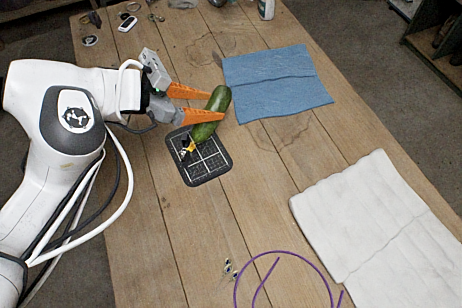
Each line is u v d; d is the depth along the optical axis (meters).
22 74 0.411
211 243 0.655
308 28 2.206
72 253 1.460
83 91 0.433
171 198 0.716
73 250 1.467
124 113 0.492
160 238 0.668
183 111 0.568
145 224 0.686
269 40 0.981
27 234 0.407
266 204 0.693
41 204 0.444
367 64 1.985
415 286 0.575
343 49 2.071
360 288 0.580
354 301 0.569
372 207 0.649
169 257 0.645
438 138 1.663
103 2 2.235
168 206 0.706
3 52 2.288
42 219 0.434
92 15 1.007
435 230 0.627
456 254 0.600
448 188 1.511
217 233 0.666
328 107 0.826
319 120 0.806
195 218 0.686
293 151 0.761
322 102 0.828
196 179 0.734
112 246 0.665
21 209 0.423
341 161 0.738
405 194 0.660
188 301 0.598
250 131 0.801
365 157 0.702
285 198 0.698
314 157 0.749
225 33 1.012
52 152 0.396
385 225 0.628
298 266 0.619
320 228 0.636
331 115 0.811
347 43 2.099
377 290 0.575
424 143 1.653
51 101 0.402
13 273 0.305
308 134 0.785
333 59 2.027
